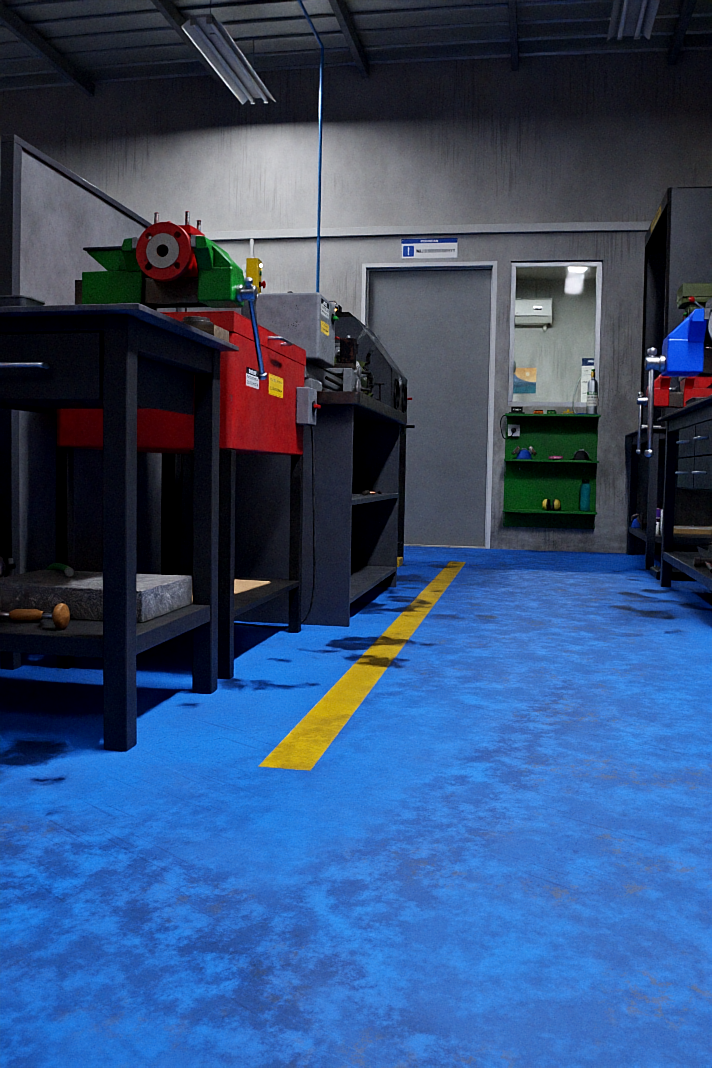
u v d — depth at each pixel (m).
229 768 1.715
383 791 1.608
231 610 2.443
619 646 3.024
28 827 1.404
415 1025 0.916
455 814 1.504
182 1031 0.896
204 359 2.173
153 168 7.173
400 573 5.103
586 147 6.591
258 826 1.436
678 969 1.026
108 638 1.789
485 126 6.707
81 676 2.440
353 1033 0.900
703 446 3.659
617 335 6.639
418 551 6.550
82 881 1.225
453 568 5.421
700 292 4.920
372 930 1.112
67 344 1.770
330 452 3.287
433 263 6.838
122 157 7.212
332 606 3.322
